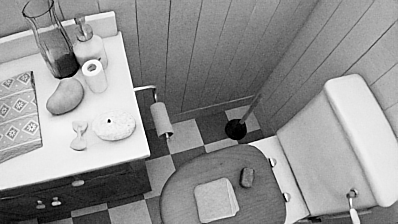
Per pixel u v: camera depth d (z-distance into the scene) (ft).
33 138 1.535
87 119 1.701
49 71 1.828
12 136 1.504
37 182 1.462
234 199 2.662
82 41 1.574
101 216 3.686
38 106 1.680
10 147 1.467
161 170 4.202
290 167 3.151
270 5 2.495
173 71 3.083
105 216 3.698
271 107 4.325
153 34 2.365
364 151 1.885
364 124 2.010
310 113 2.501
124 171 2.112
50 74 1.817
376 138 1.963
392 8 1.767
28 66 1.819
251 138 4.735
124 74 1.918
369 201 1.872
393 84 1.983
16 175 1.426
